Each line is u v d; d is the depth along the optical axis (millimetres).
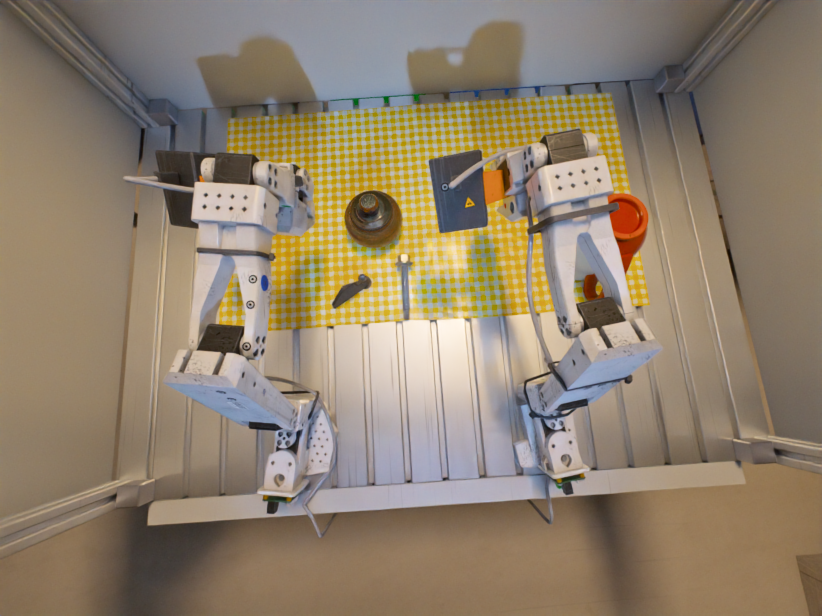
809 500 1238
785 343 441
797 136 412
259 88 530
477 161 292
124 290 501
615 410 470
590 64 527
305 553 1223
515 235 516
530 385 382
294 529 1237
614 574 1202
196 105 553
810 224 405
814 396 413
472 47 487
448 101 572
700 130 622
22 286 371
